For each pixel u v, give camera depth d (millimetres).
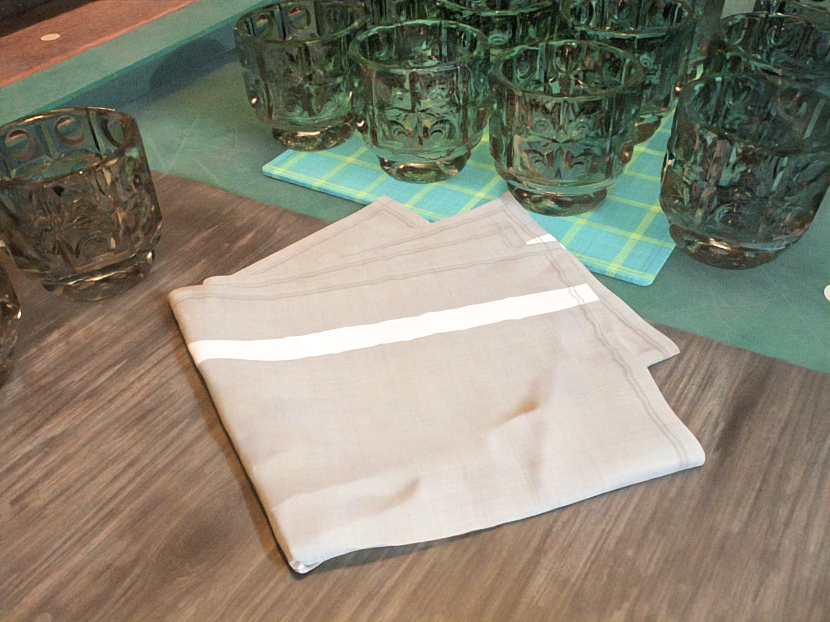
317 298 410
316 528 291
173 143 568
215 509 315
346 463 316
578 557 291
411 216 471
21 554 302
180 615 280
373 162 525
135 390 369
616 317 391
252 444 324
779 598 275
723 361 367
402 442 330
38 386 374
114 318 411
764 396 349
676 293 412
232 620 278
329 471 311
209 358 365
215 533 306
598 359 361
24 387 374
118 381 374
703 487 313
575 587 282
